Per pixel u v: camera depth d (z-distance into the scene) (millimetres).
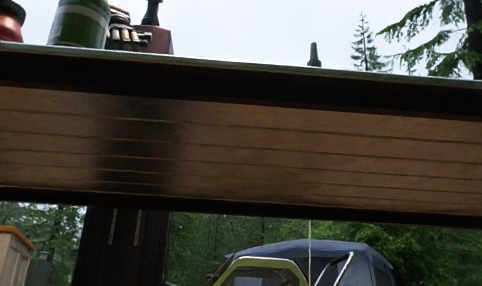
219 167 767
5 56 473
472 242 18770
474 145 639
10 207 42811
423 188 830
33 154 744
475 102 515
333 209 993
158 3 1538
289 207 992
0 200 946
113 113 589
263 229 29218
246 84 498
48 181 882
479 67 10685
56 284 25672
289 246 7793
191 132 636
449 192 847
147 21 1488
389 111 507
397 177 779
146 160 749
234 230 37181
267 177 807
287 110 562
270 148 680
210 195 928
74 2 583
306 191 876
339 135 626
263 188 869
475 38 10980
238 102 501
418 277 14770
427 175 764
